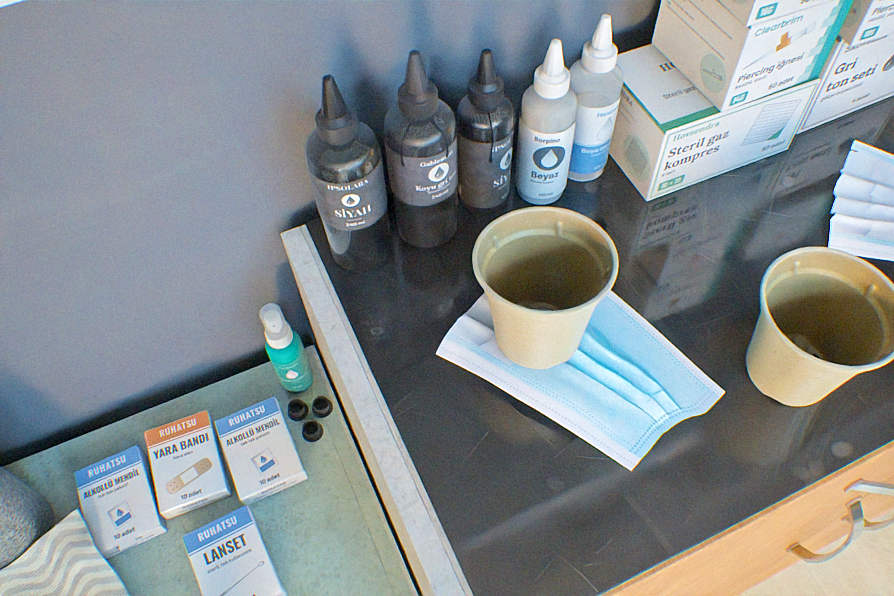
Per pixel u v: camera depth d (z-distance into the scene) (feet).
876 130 2.210
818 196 2.071
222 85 1.716
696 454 1.662
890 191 2.044
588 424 1.686
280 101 1.823
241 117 1.809
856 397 1.729
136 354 2.332
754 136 2.041
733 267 1.943
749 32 1.685
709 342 1.820
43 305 2.001
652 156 1.954
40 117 1.579
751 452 1.661
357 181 1.671
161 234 1.990
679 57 1.955
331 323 1.899
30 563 2.100
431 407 1.742
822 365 1.469
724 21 1.745
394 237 2.023
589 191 2.098
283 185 2.045
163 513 2.172
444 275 1.949
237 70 1.703
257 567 2.073
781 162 2.144
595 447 1.678
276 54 1.714
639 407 1.711
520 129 1.892
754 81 1.847
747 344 1.815
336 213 1.755
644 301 1.891
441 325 1.865
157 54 1.586
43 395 2.290
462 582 1.541
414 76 1.588
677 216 2.041
